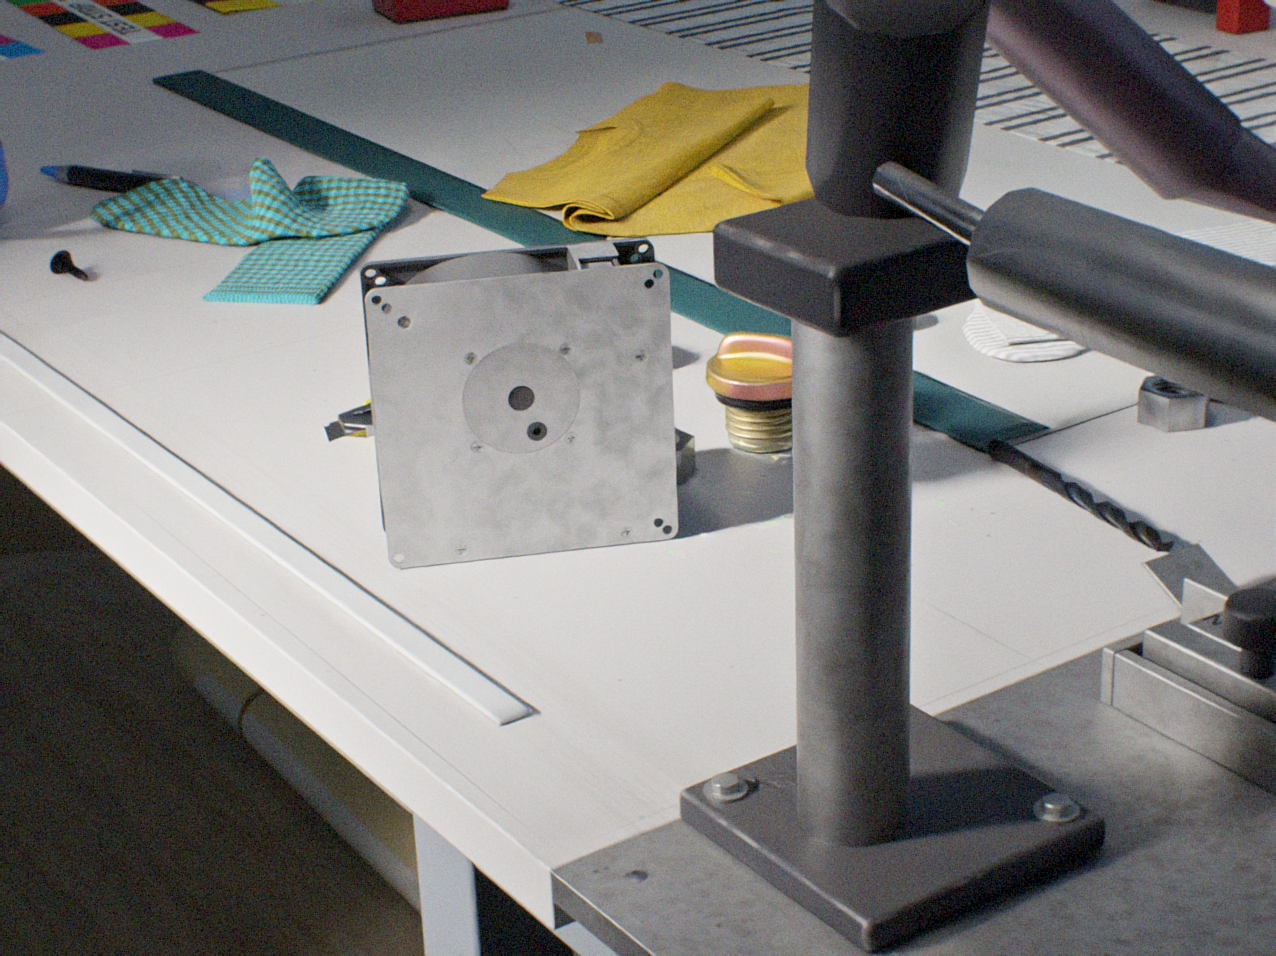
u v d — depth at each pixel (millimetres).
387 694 871
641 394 957
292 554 980
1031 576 940
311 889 1830
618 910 736
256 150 1570
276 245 1360
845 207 682
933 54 627
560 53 1788
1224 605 793
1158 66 867
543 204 1412
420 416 944
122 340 1237
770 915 731
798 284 658
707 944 718
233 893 1829
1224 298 506
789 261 659
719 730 837
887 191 614
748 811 764
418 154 1543
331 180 1427
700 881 749
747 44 1788
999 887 733
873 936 706
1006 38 857
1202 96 877
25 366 1199
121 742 2053
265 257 1338
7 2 2043
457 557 971
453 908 907
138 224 1409
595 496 971
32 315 1279
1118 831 767
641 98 1611
